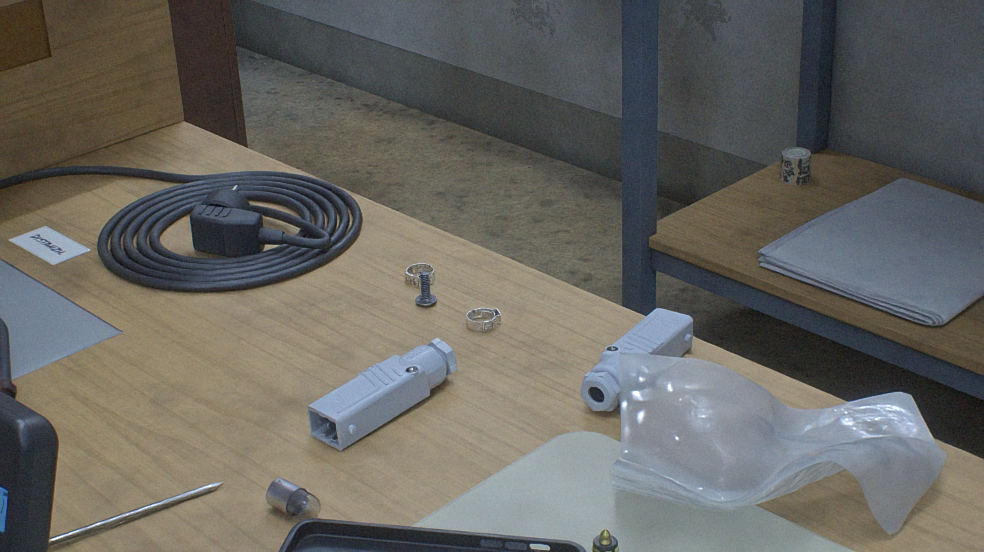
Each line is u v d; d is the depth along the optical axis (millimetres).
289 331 993
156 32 1277
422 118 3594
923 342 2183
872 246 2394
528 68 3316
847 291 2292
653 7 2340
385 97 3713
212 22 2539
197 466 862
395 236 1109
